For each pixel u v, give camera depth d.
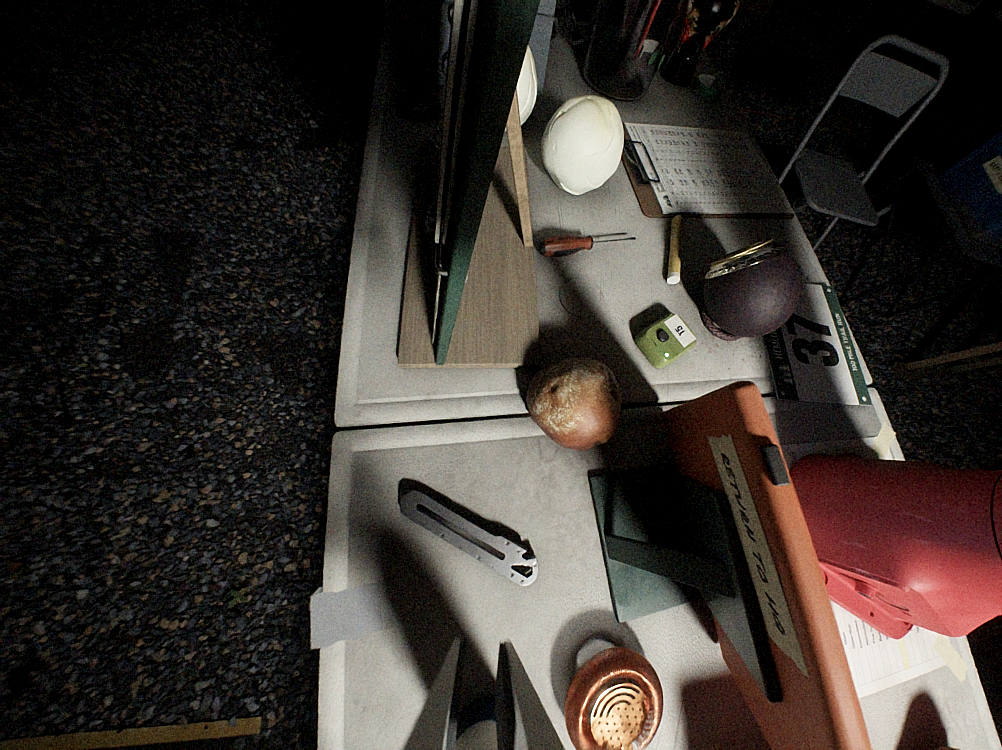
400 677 0.213
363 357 0.284
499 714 0.062
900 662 0.258
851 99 2.240
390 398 0.276
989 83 3.209
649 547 0.215
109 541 0.767
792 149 1.009
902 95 0.844
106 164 1.140
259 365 0.975
